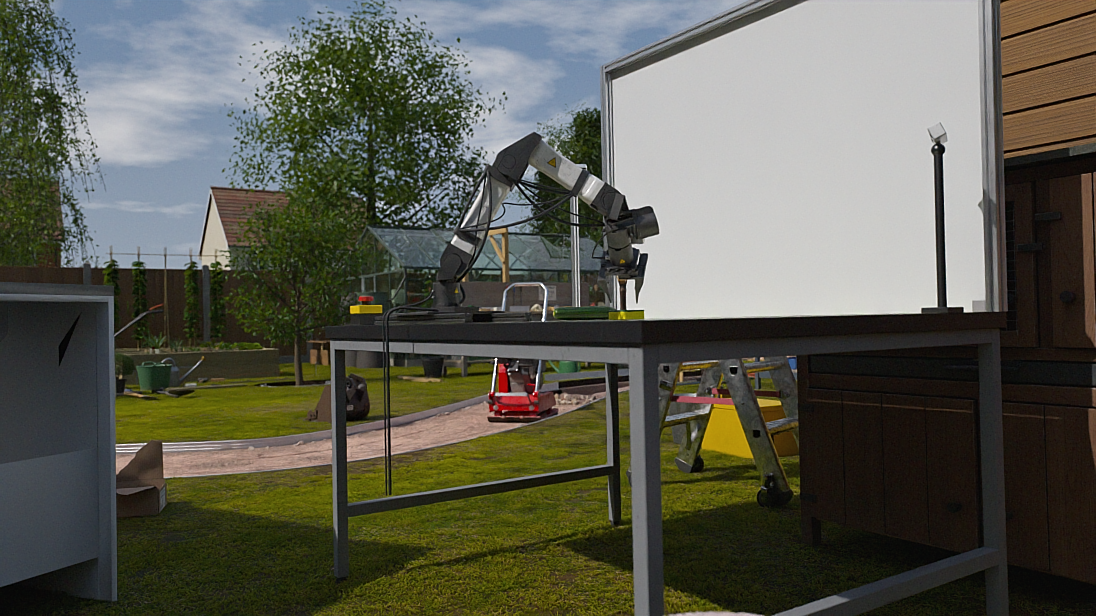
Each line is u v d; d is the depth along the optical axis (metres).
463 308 1.814
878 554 2.466
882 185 2.022
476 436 5.595
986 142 1.783
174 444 5.163
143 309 13.414
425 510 3.139
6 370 2.362
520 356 1.480
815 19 2.180
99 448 2.211
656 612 1.206
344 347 2.222
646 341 1.194
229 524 3.015
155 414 6.901
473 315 1.926
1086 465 1.903
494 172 1.870
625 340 1.217
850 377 2.445
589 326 1.291
